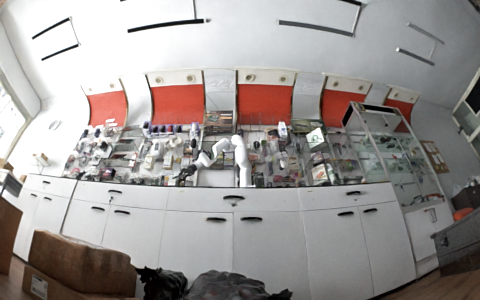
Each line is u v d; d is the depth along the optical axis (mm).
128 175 1996
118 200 1364
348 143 2329
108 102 2475
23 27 1510
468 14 1089
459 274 473
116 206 1331
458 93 2556
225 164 2018
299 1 1942
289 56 2627
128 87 2945
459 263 518
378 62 2507
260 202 1392
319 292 980
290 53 2586
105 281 607
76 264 513
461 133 2706
